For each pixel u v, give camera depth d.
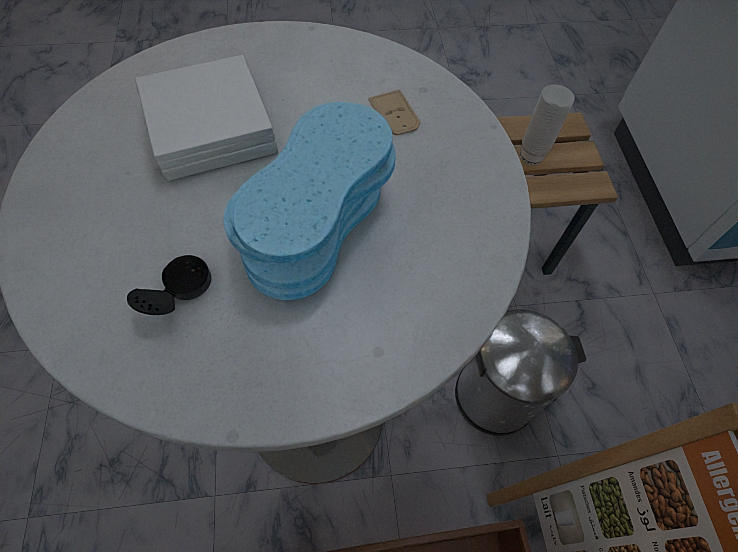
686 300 1.843
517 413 1.385
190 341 0.556
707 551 0.826
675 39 1.784
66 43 2.392
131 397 0.525
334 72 0.769
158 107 0.660
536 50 2.480
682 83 1.768
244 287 0.590
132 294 0.546
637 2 2.691
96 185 0.653
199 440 0.507
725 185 1.619
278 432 0.513
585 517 1.101
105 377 0.534
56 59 2.338
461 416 1.616
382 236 0.630
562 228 1.978
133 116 0.712
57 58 2.342
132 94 0.733
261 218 0.509
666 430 0.901
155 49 0.780
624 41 2.534
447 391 1.653
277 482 1.505
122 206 0.639
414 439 1.577
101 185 0.653
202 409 0.521
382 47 0.800
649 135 1.962
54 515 1.444
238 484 1.499
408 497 1.497
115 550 1.408
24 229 0.618
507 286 0.602
